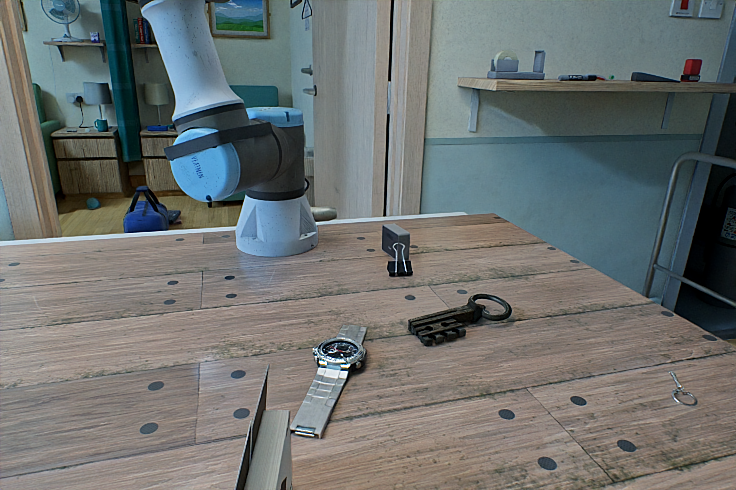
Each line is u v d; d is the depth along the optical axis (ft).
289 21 14.961
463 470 1.198
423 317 1.811
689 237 6.436
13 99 4.049
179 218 12.333
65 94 14.112
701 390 1.517
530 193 5.642
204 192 2.003
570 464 1.224
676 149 5.958
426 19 4.672
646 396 1.483
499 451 1.260
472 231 2.892
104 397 1.422
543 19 5.003
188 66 1.943
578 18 5.094
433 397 1.456
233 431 1.305
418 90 4.879
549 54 5.144
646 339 1.793
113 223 12.095
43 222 4.449
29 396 1.419
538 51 4.674
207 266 2.324
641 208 6.121
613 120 5.604
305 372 1.557
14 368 1.543
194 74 1.952
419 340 1.751
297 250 2.486
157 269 2.278
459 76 4.978
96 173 13.735
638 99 5.596
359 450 1.252
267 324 1.832
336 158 7.042
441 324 1.801
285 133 2.326
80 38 13.758
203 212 13.111
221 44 14.700
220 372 1.547
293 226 2.458
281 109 2.419
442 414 1.387
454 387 1.503
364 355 1.598
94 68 14.081
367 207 5.801
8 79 3.994
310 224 2.567
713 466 1.228
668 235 6.380
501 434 1.317
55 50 13.703
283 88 15.557
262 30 14.830
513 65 4.636
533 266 2.414
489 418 1.376
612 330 1.848
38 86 13.596
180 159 1.994
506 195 5.571
